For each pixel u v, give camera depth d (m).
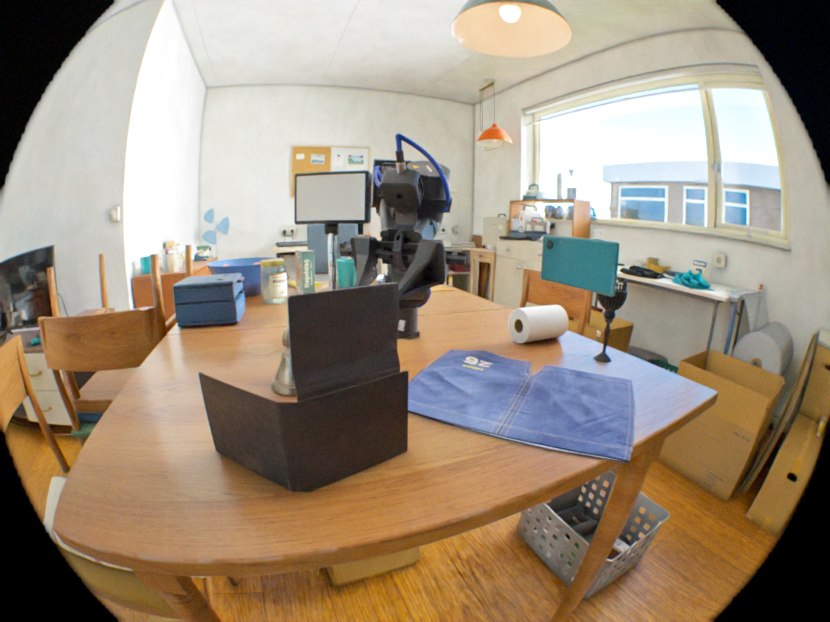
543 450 0.337
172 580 0.223
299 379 0.257
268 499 0.258
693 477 1.133
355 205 0.613
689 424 1.195
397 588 0.831
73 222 1.341
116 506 0.200
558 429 0.370
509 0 0.623
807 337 1.102
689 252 1.974
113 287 1.535
